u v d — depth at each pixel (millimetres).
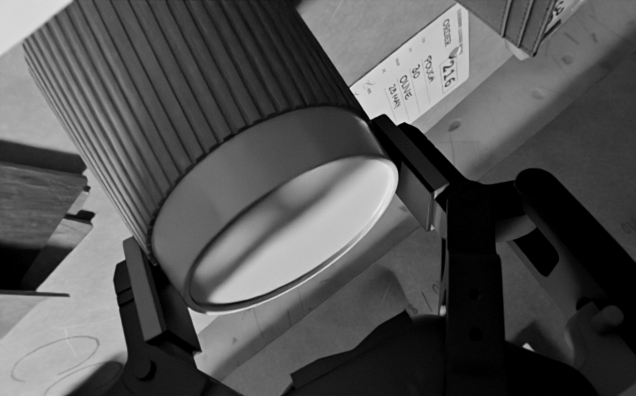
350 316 406
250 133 92
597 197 332
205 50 98
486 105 390
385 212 415
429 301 378
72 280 252
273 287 142
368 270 407
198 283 106
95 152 110
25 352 282
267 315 453
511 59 386
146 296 109
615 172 329
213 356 474
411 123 355
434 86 323
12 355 275
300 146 92
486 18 211
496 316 86
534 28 188
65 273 243
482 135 387
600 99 342
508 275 353
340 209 122
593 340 91
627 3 347
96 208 217
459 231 104
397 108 318
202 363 479
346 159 96
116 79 102
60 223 202
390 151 126
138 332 107
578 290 100
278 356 432
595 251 95
